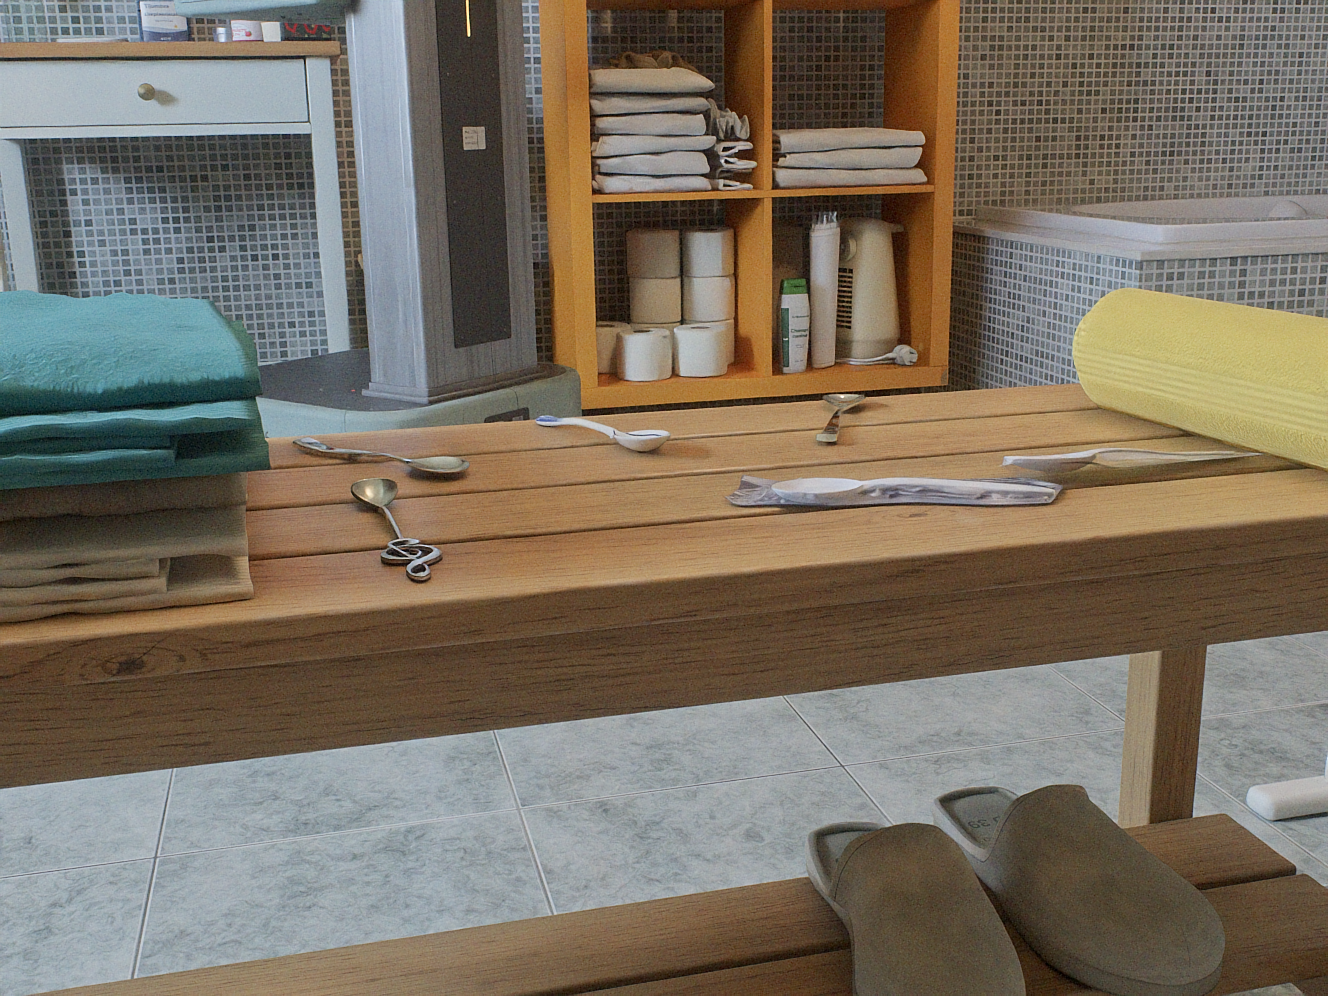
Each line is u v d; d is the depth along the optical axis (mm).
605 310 3113
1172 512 705
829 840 1002
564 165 2713
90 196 2798
